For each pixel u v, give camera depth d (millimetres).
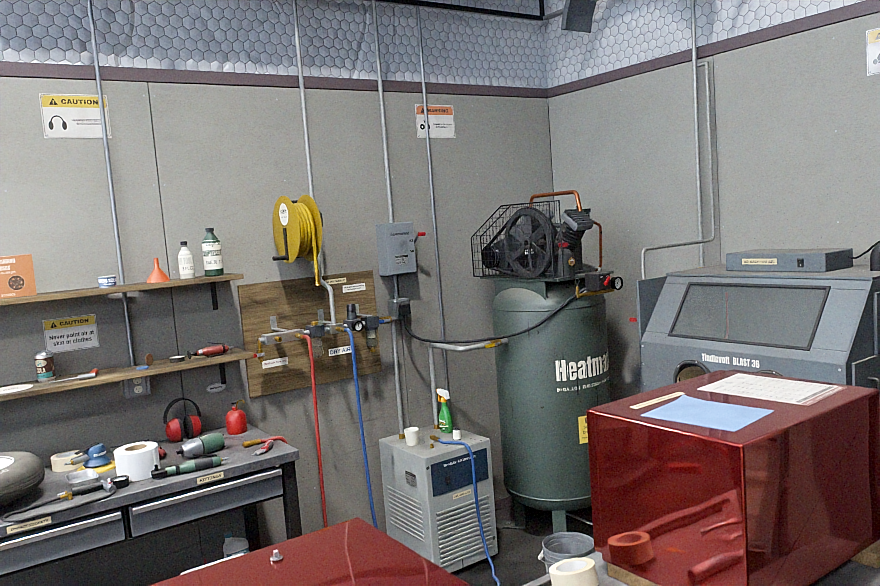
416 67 4033
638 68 3886
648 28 3913
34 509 2471
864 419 1805
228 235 3383
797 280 2807
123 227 3122
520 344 3739
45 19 3000
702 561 1629
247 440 3114
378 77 3758
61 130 2970
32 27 2975
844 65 3028
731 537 1559
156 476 2673
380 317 3678
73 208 3009
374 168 3806
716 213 3610
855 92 3005
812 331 2648
